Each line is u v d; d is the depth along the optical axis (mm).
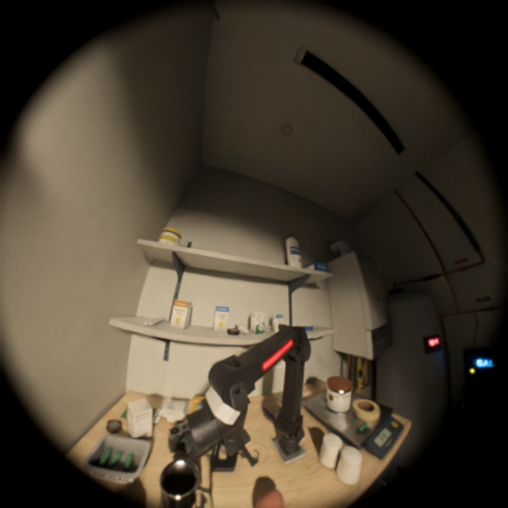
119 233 315
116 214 283
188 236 696
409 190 731
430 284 545
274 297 703
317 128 639
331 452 111
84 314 192
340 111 483
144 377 354
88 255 207
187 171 755
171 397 352
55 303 117
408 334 444
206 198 856
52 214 102
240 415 130
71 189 127
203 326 528
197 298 580
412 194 707
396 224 906
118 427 129
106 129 144
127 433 129
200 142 785
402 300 549
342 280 738
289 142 786
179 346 465
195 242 695
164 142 390
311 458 123
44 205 83
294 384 243
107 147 172
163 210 593
